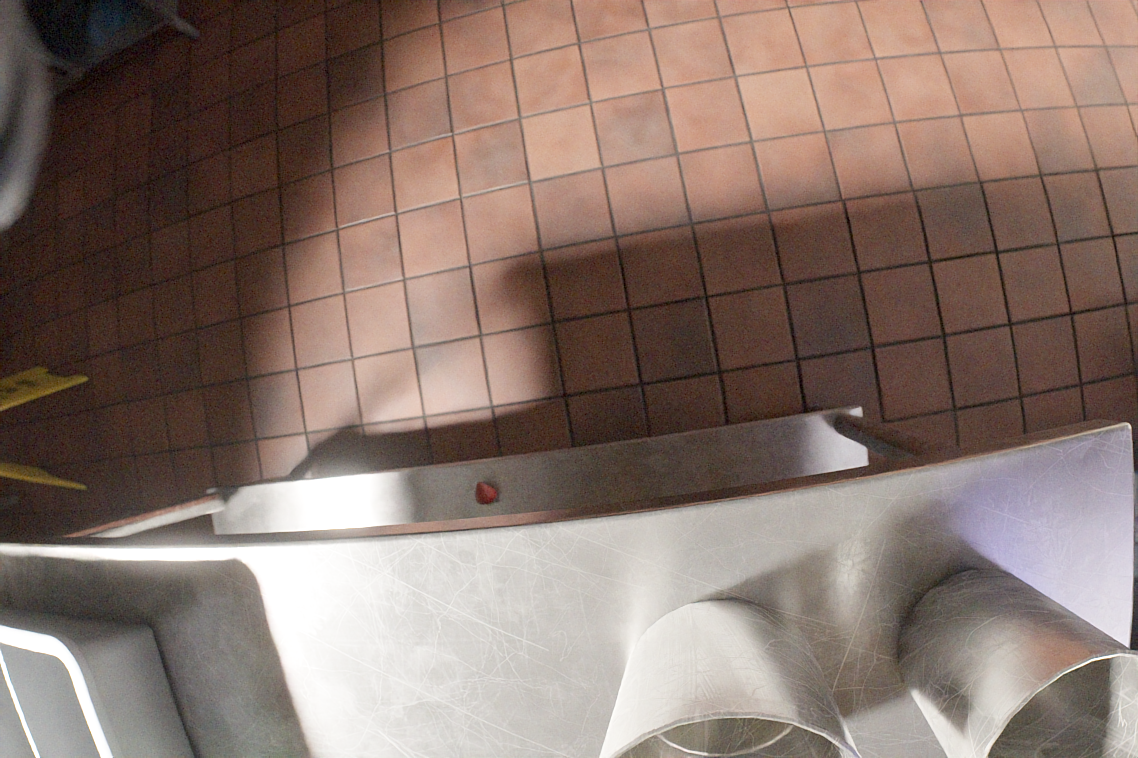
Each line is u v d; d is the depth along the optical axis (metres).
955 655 0.259
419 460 1.340
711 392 1.235
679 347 1.247
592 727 0.364
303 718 0.401
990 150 1.132
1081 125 1.090
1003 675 0.217
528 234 1.301
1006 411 1.128
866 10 1.176
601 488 1.009
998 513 0.322
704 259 1.239
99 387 1.524
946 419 1.152
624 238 1.266
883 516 0.335
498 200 1.313
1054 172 1.106
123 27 1.336
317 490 1.100
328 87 1.396
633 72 1.265
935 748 0.325
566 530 0.367
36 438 1.587
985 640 0.247
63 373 1.557
